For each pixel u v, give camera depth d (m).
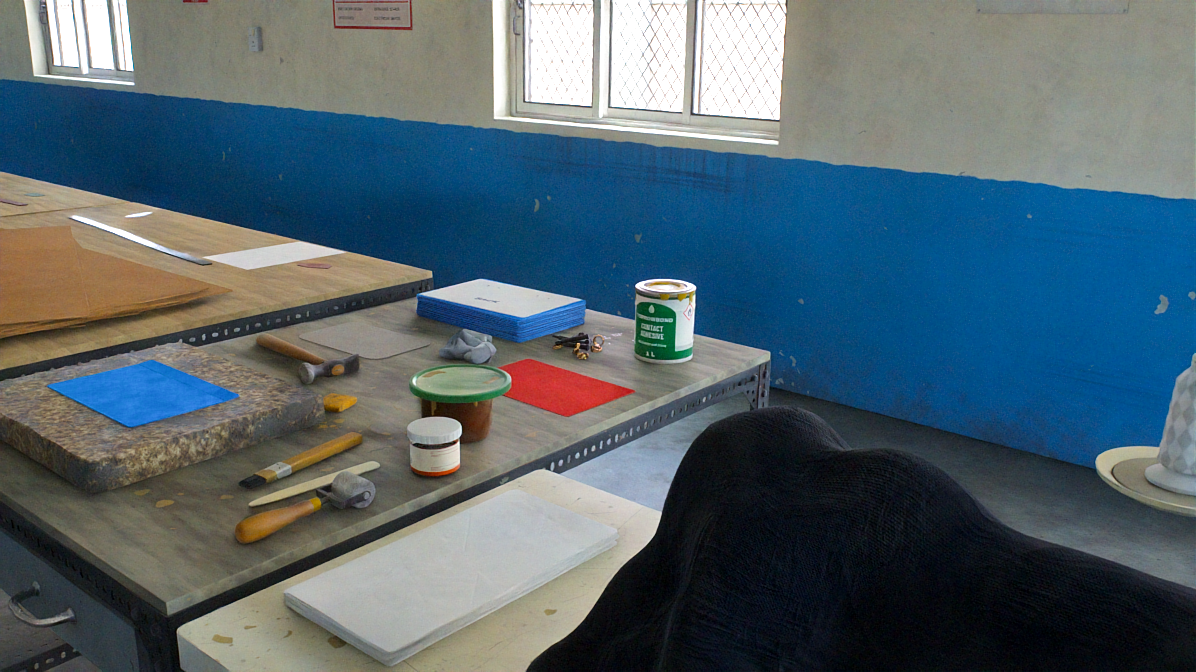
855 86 3.656
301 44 5.622
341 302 2.401
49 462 1.396
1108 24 3.108
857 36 3.614
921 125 3.534
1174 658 0.645
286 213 6.036
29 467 1.410
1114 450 0.901
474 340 1.909
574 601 1.105
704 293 4.254
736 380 1.911
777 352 4.087
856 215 3.754
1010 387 3.522
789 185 3.903
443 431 1.394
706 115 4.239
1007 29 3.294
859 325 3.836
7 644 2.332
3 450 1.464
